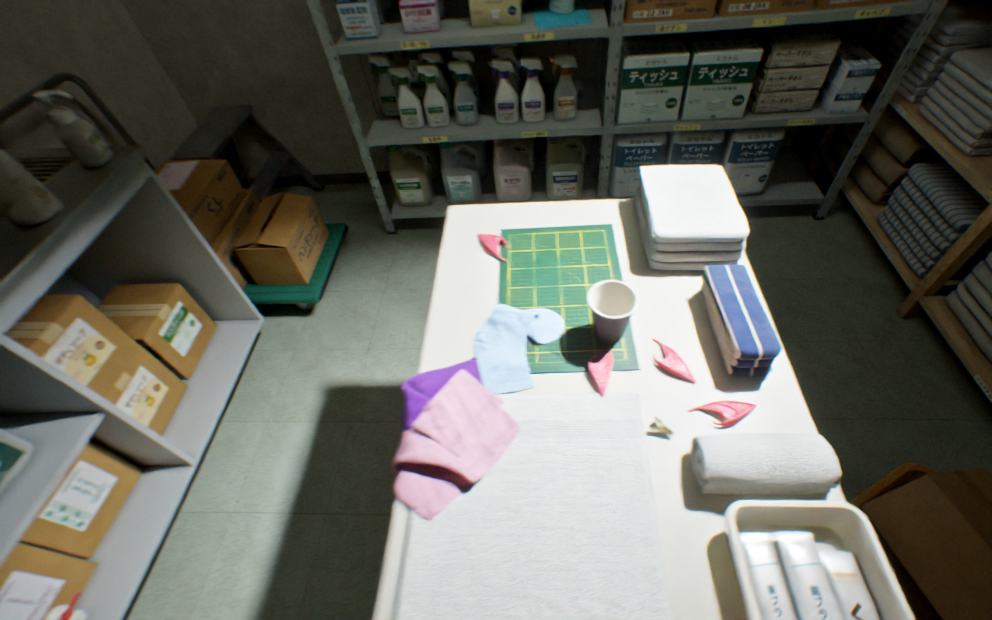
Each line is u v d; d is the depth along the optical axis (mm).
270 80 2164
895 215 1823
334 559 1374
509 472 694
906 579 1236
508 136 1881
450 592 599
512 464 701
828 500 643
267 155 2464
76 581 1268
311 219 1953
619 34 1580
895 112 1882
